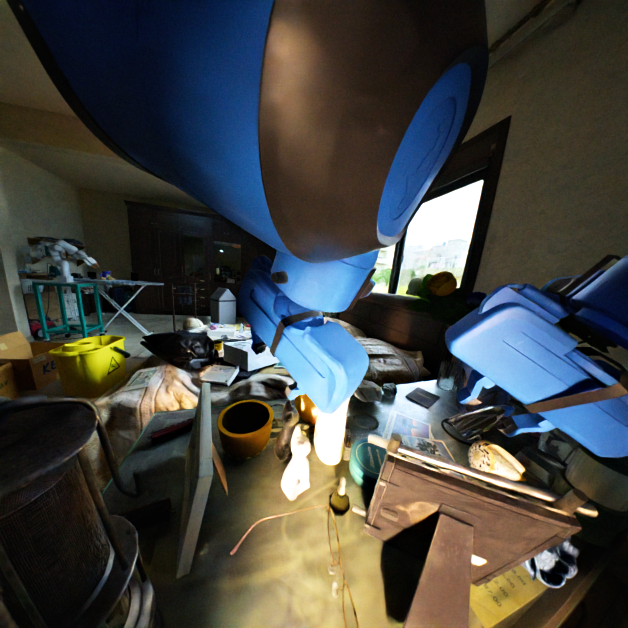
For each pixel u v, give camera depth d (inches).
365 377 47.89
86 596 3.94
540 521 5.37
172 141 2.11
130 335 119.00
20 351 65.97
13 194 108.89
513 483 6.09
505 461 13.49
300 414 18.28
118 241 174.64
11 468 2.85
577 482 10.63
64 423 3.88
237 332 83.06
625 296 5.09
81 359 55.83
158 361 48.30
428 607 6.23
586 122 32.04
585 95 31.81
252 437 13.36
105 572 4.45
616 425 6.20
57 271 96.92
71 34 2.09
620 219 29.15
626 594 24.93
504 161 44.83
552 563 8.48
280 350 8.81
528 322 6.32
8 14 41.68
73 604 3.70
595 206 31.74
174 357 43.91
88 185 152.14
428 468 6.68
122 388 35.44
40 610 3.29
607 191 30.33
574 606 7.83
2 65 54.59
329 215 2.01
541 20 34.46
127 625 4.89
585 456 10.53
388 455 7.12
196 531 7.78
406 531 8.52
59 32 2.15
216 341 63.44
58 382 65.28
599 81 30.03
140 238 160.60
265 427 14.11
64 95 3.02
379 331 79.41
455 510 6.57
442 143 2.41
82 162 116.41
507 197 44.52
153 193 162.95
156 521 9.55
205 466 7.83
